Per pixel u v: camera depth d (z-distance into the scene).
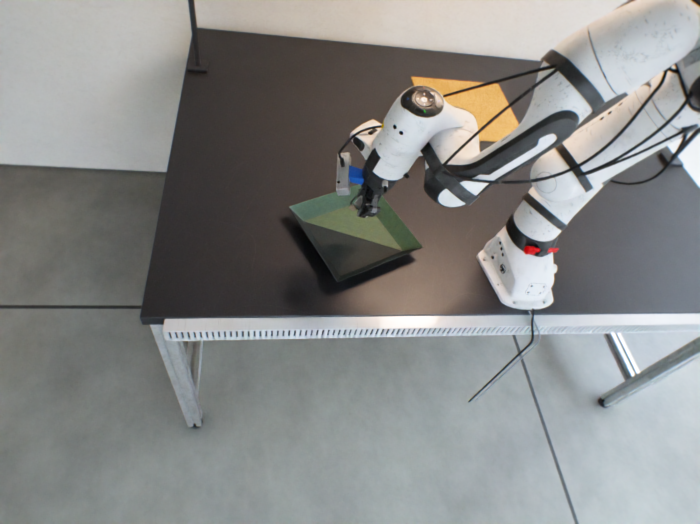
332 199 1.202
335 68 1.621
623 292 1.192
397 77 1.646
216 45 1.597
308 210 1.175
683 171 1.560
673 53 0.590
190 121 1.340
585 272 1.214
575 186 0.859
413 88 0.760
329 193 1.249
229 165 1.256
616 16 0.610
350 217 1.205
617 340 1.812
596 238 1.299
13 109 1.954
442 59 1.770
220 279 1.037
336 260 1.114
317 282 1.070
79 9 1.655
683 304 1.198
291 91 1.501
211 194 1.184
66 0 1.628
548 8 1.788
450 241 1.209
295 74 1.563
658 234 1.348
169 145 2.171
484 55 1.838
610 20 0.613
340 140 1.389
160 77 1.891
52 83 1.874
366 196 0.980
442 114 0.753
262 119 1.394
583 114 0.671
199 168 1.233
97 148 2.151
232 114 1.387
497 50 1.914
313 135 1.385
